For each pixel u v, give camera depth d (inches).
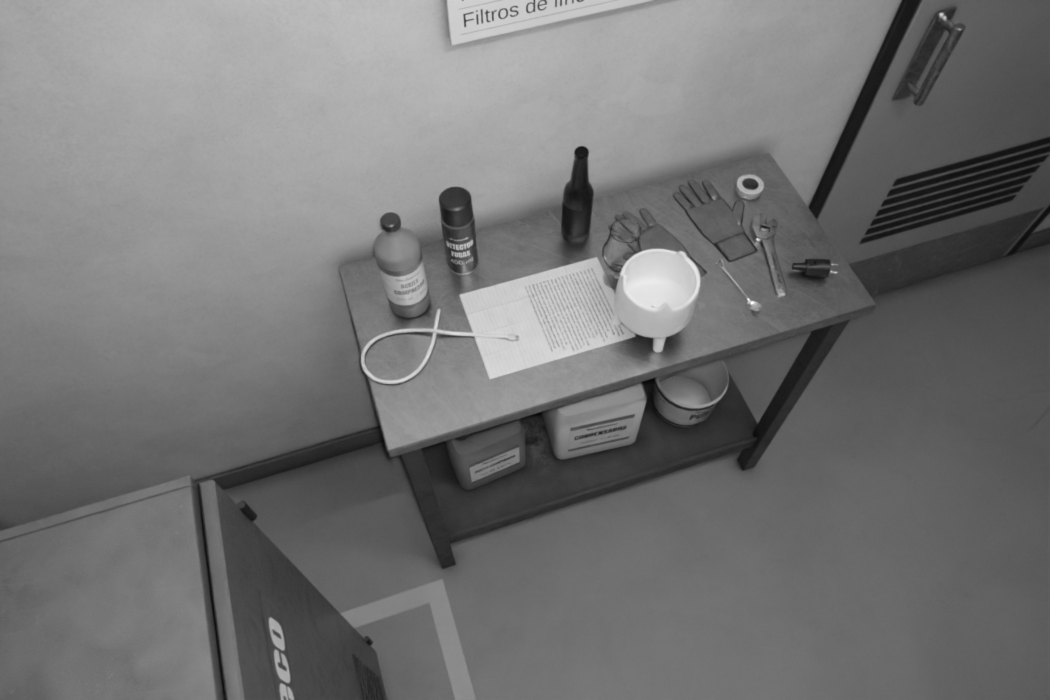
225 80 46.61
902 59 63.84
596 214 65.15
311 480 89.23
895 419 92.00
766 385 94.68
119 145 47.95
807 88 63.97
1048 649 78.43
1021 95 73.69
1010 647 78.51
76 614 32.44
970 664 77.70
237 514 38.90
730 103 62.53
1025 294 101.05
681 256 55.54
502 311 60.13
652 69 56.81
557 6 48.91
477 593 82.21
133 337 63.08
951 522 85.33
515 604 81.55
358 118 52.07
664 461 81.89
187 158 50.38
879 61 63.27
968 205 88.42
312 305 66.92
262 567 40.78
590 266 62.28
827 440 90.74
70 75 43.27
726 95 61.60
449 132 55.60
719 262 62.25
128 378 67.26
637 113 60.09
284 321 67.54
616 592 82.02
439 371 57.41
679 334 58.74
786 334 59.00
